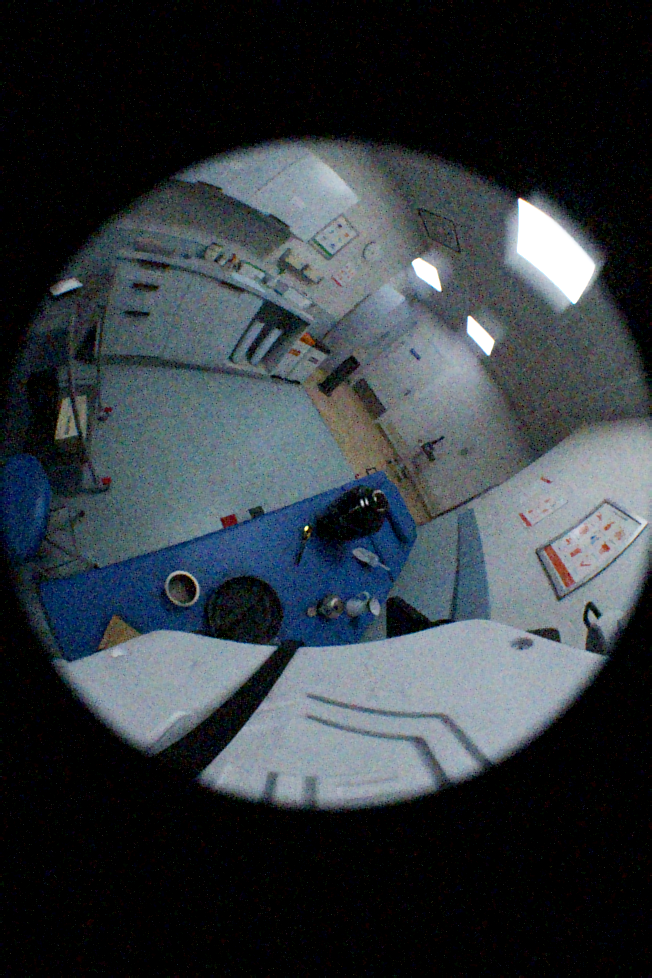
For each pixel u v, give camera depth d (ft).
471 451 10.321
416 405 11.937
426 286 7.296
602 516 0.756
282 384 7.617
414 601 2.703
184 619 0.980
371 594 2.515
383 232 3.183
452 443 10.979
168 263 1.432
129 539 2.002
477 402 9.574
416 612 0.222
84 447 1.137
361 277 5.132
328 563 2.310
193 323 3.167
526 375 5.027
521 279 1.706
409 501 11.187
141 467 2.638
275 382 7.319
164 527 2.577
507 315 3.599
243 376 6.071
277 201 1.299
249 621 0.252
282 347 5.998
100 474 1.921
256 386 6.321
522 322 3.113
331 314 6.586
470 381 9.554
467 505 5.359
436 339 10.139
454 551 3.448
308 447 6.706
